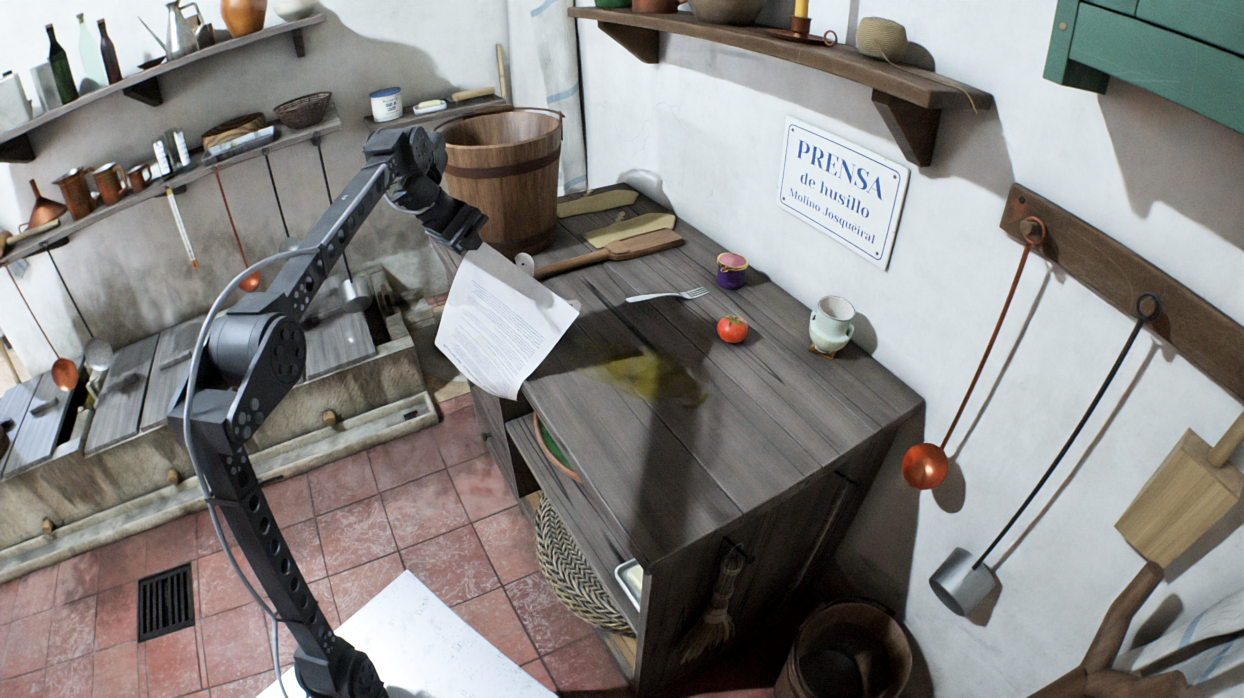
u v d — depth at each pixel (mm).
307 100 1809
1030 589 780
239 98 1643
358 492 1738
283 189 1959
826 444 860
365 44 1801
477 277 933
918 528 1035
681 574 846
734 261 1183
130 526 1457
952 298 823
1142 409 539
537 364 967
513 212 1211
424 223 812
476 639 734
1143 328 516
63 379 1351
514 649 1353
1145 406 534
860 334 1051
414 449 1900
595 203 1521
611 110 1597
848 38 804
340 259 2280
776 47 725
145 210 1638
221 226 1882
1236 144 330
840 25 805
